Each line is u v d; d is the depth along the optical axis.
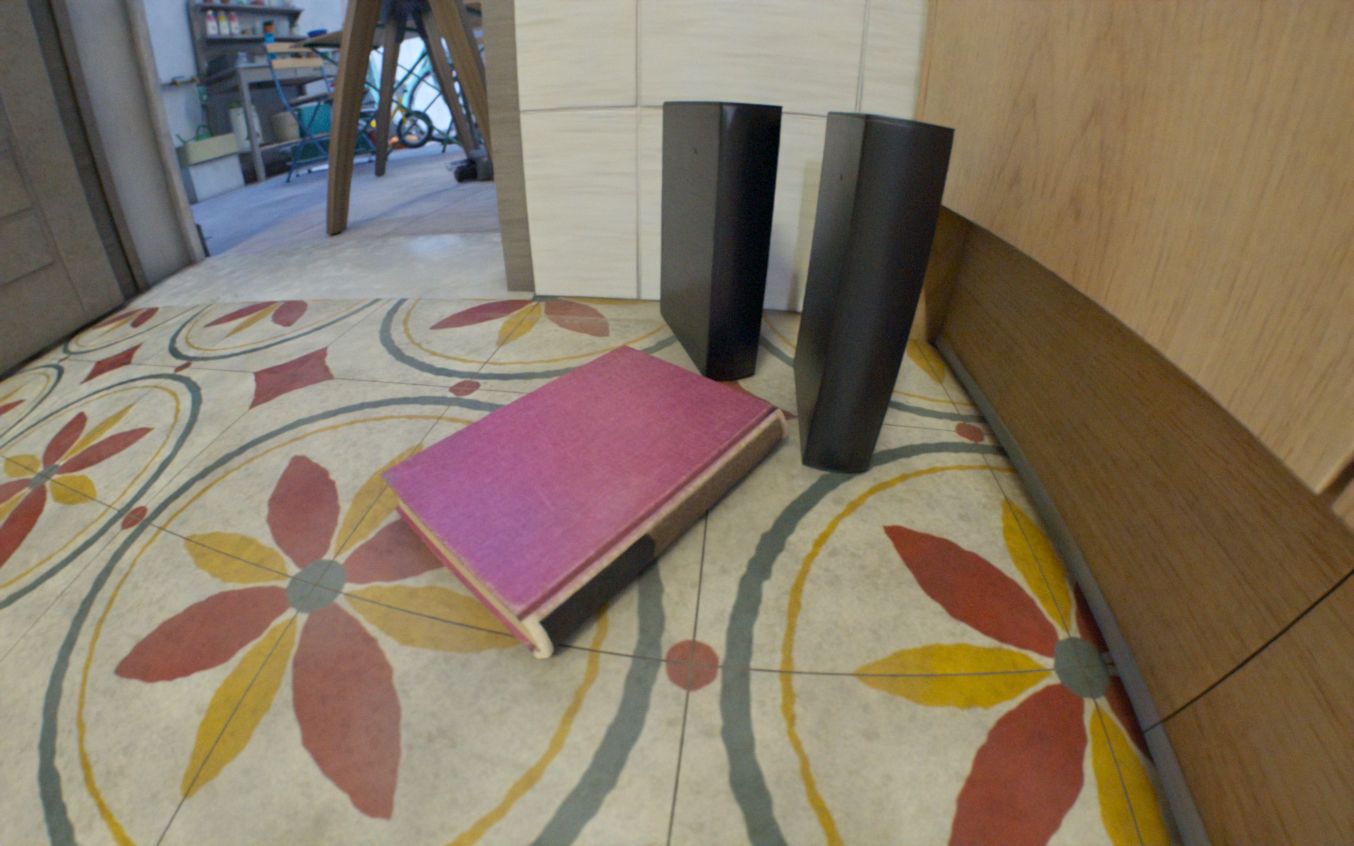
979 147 0.258
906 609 0.221
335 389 0.384
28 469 0.272
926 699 0.181
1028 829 0.127
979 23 0.231
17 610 0.166
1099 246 0.158
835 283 0.254
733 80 0.388
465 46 0.840
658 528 0.235
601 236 0.495
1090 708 0.162
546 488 0.250
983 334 0.370
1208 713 0.116
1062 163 0.177
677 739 0.174
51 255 0.471
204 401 0.369
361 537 0.254
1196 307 0.109
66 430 0.325
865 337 0.250
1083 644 0.190
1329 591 0.081
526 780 0.157
